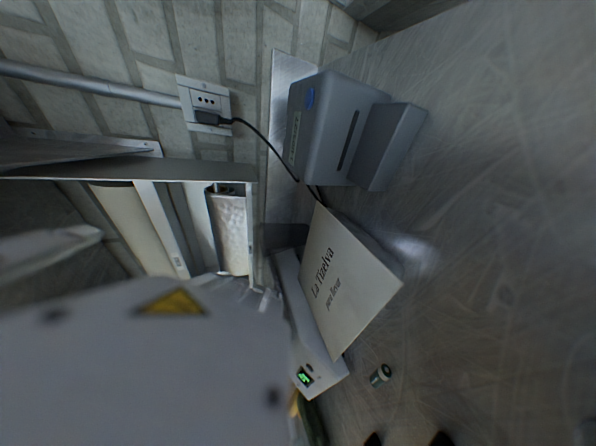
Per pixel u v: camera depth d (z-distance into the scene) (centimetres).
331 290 23.2
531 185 9.7
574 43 8.2
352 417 29.1
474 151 11.9
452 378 14.3
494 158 11.0
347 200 25.9
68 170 20.1
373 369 23.3
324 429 40.0
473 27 11.5
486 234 11.7
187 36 23.8
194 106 27.6
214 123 25.8
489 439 12.3
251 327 6.5
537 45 9.2
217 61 26.5
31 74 19.3
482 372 12.4
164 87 25.8
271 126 33.8
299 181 42.0
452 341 14.1
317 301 27.9
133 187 22.4
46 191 25.4
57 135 23.9
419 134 15.3
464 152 12.4
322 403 41.0
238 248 40.4
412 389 17.9
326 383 28.9
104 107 24.5
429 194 14.9
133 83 24.4
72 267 28.4
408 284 17.4
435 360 15.5
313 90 15.1
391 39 17.1
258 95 31.6
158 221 26.0
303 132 18.0
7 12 17.8
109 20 20.6
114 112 25.2
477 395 12.8
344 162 19.3
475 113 11.7
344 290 20.2
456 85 12.6
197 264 42.5
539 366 9.9
